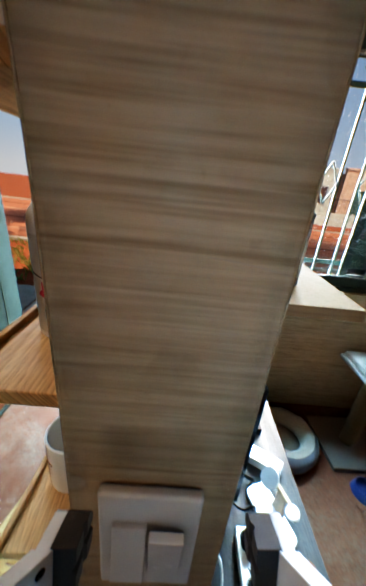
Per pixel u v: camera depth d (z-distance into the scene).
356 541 1.238
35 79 0.096
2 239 1.564
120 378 0.150
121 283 0.127
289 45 0.092
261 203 0.112
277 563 0.100
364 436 1.747
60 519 0.108
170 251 0.121
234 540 0.739
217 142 0.103
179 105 0.099
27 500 0.407
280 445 1.026
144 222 0.116
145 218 0.115
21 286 3.402
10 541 0.364
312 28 0.090
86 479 0.187
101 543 0.201
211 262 0.123
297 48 0.092
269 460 0.927
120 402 0.158
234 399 0.156
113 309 0.133
